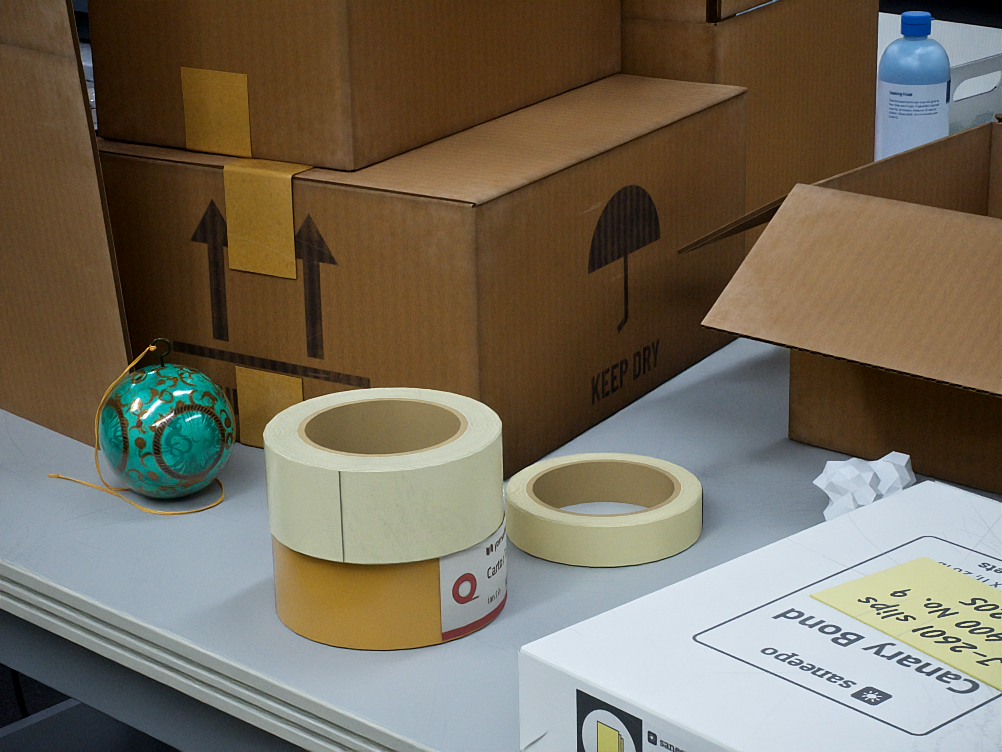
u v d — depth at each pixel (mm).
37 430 1403
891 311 1211
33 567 1207
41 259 1337
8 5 1269
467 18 1368
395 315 1281
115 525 1258
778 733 908
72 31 1235
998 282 1193
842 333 1214
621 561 1189
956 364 1168
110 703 1234
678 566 1190
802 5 1608
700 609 1018
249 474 1326
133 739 2296
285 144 1313
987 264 1205
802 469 1315
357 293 1290
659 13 1521
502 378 1285
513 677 1074
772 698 936
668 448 1351
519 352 1297
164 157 1343
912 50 2285
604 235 1360
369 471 1065
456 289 1253
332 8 1268
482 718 1036
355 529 1075
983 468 1272
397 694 1060
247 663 1094
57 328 1352
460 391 1272
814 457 1332
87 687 1246
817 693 939
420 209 1251
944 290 1205
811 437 1346
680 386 1454
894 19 2756
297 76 1294
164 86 1348
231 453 1287
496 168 1299
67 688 1260
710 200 1472
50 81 1265
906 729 909
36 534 1249
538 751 992
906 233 1243
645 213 1399
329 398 1159
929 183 1415
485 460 1094
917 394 1288
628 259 1390
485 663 1088
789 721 917
